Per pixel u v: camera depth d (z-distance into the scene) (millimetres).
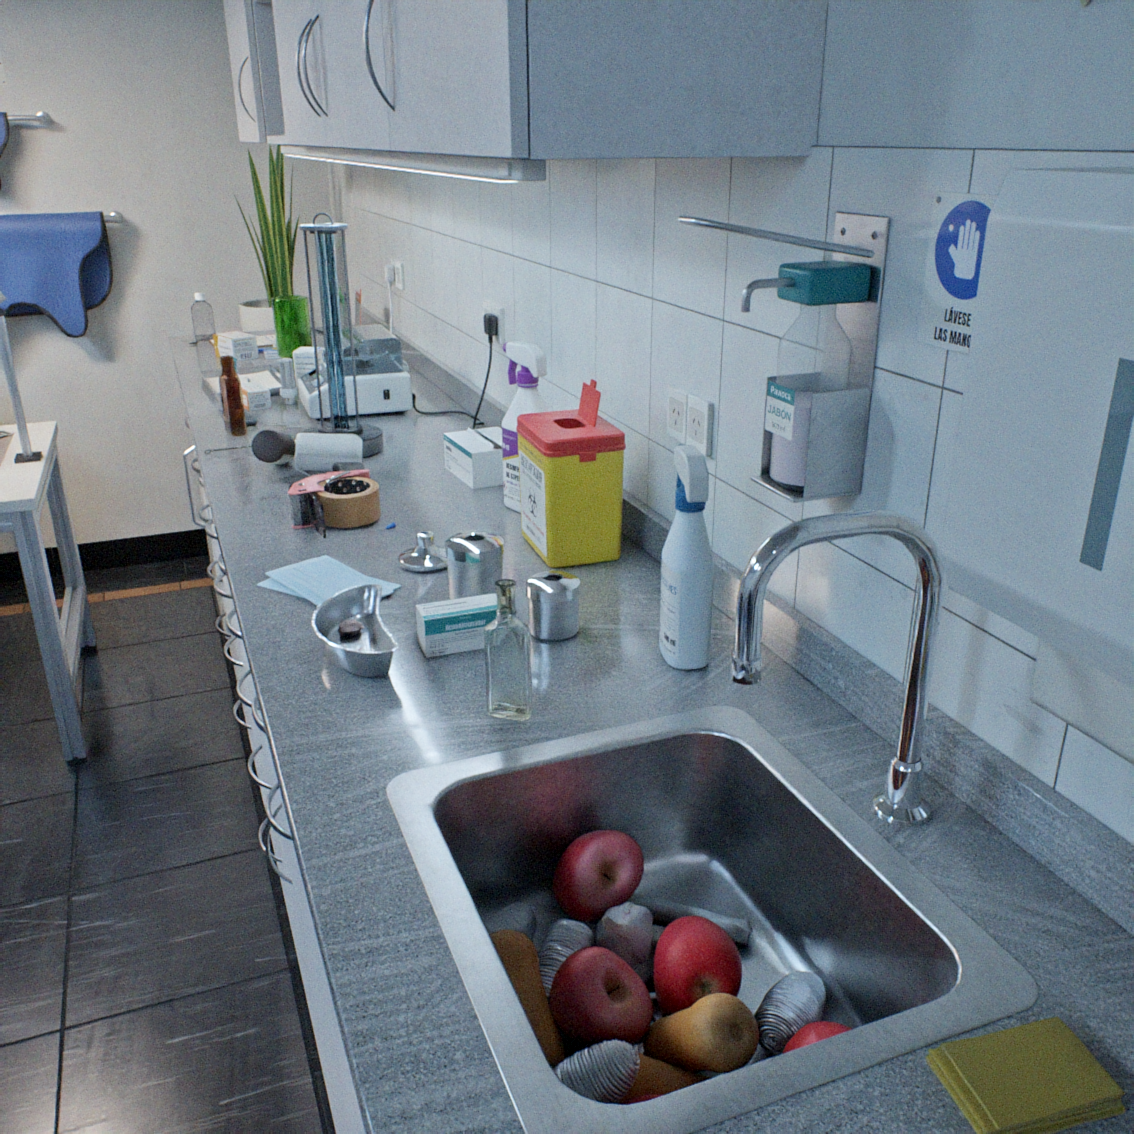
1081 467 659
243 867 2297
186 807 2502
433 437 2152
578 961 892
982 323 719
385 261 2998
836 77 1035
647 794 1103
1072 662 799
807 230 1103
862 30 990
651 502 1565
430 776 1016
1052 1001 753
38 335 3525
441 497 1798
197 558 3968
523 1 927
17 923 2137
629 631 1313
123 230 3507
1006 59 837
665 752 1094
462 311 2346
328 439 1871
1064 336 656
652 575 1478
